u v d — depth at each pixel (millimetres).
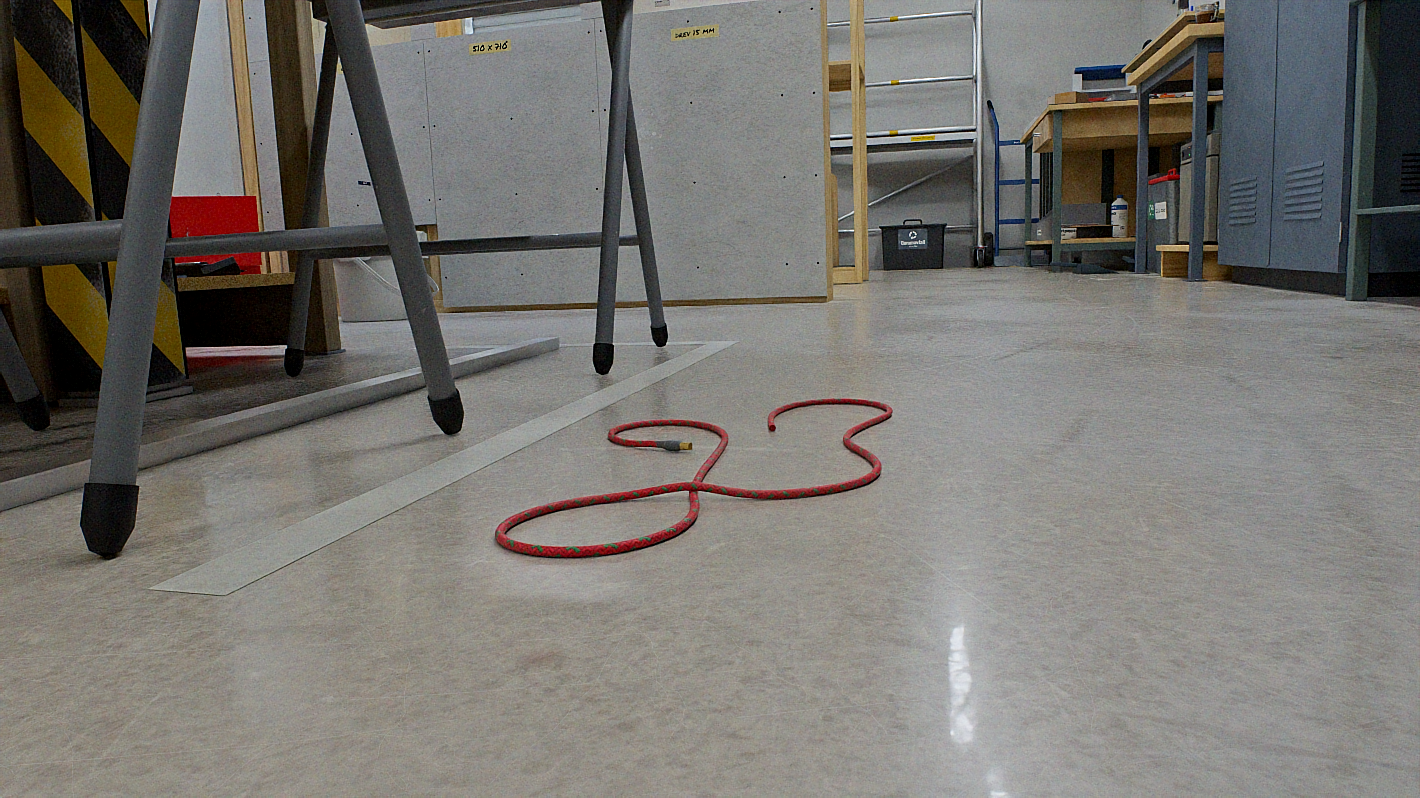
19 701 330
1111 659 334
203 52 3374
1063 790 254
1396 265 2121
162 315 1175
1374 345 1221
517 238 1284
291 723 311
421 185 2989
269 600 430
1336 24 2126
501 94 2868
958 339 1509
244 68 3286
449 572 462
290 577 462
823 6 2670
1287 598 380
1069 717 294
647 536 491
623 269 2866
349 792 268
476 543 509
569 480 648
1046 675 324
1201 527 481
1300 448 647
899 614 386
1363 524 471
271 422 897
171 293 1190
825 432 781
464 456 741
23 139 1104
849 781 265
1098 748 275
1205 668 322
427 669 351
